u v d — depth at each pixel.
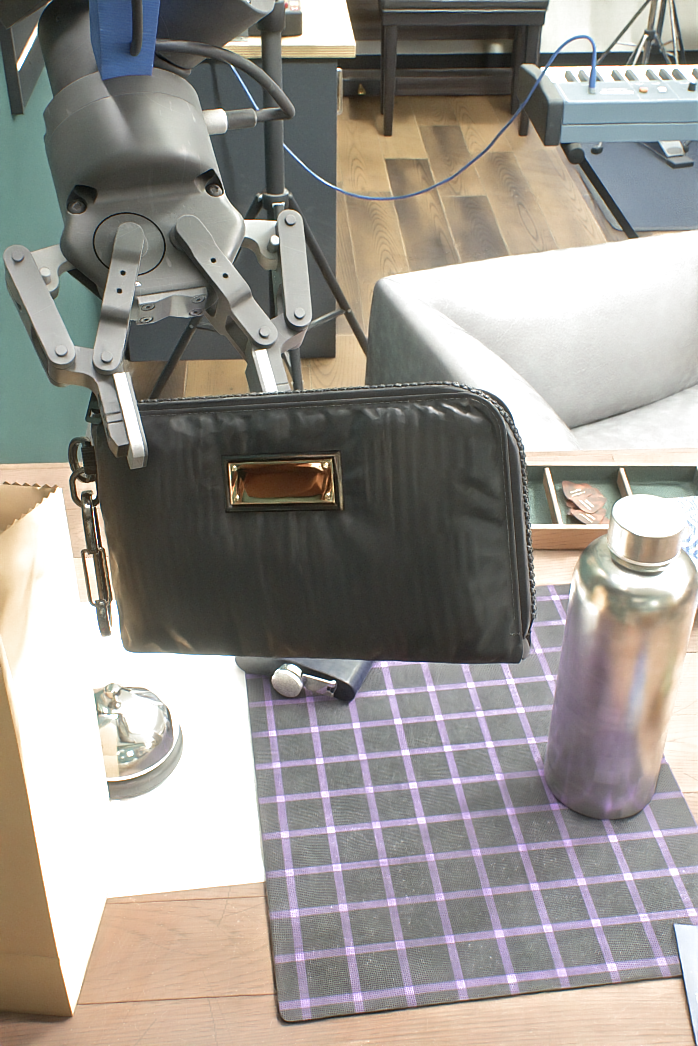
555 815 0.795
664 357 2.090
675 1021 0.683
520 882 0.753
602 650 0.713
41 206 2.317
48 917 0.626
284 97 0.588
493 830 0.785
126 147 0.532
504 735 0.851
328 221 3.021
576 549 1.025
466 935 0.722
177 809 0.799
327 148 2.914
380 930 0.724
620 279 2.037
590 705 0.741
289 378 3.155
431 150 4.513
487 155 4.475
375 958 0.709
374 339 1.998
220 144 2.893
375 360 2.007
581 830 0.785
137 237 0.539
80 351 0.530
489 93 4.998
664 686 0.728
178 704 0.875
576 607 0.720
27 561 0.595
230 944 0.719
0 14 0.562
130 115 0.536
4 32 1.998
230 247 0.558
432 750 0.839
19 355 2.077
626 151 4.502
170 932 0.725
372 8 5.008
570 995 0.695
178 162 0.542
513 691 0.886
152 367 3.195
